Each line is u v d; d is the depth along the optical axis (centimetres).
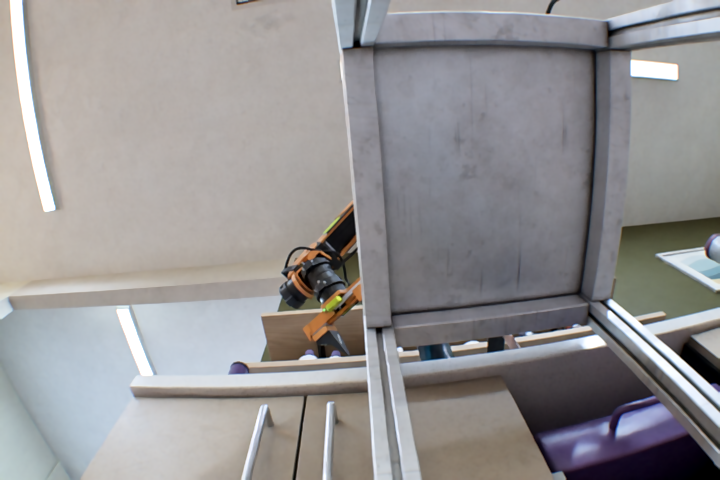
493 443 42.4
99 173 230.3
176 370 284.7
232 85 214.7
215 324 269.7
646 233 230.2
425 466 40.7
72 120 217.1
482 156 48.7
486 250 53.2
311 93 217.6
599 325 50.3
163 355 279.8
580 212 51.4
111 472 40.4
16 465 274.7
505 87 45.6
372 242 48.6
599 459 39.1
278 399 54.4
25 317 269.6
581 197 50.6
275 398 54.6
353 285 74.8
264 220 243.7
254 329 271.1
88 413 305.8
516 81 45.3
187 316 267.5
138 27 199.4
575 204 51.0
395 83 45.6
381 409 37.7
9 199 233.9
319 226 245.5
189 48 205.9
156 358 280.9
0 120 213.1
